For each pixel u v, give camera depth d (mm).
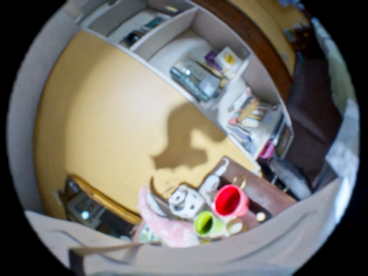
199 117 519
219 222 289
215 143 568
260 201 261
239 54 548
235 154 618
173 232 291
